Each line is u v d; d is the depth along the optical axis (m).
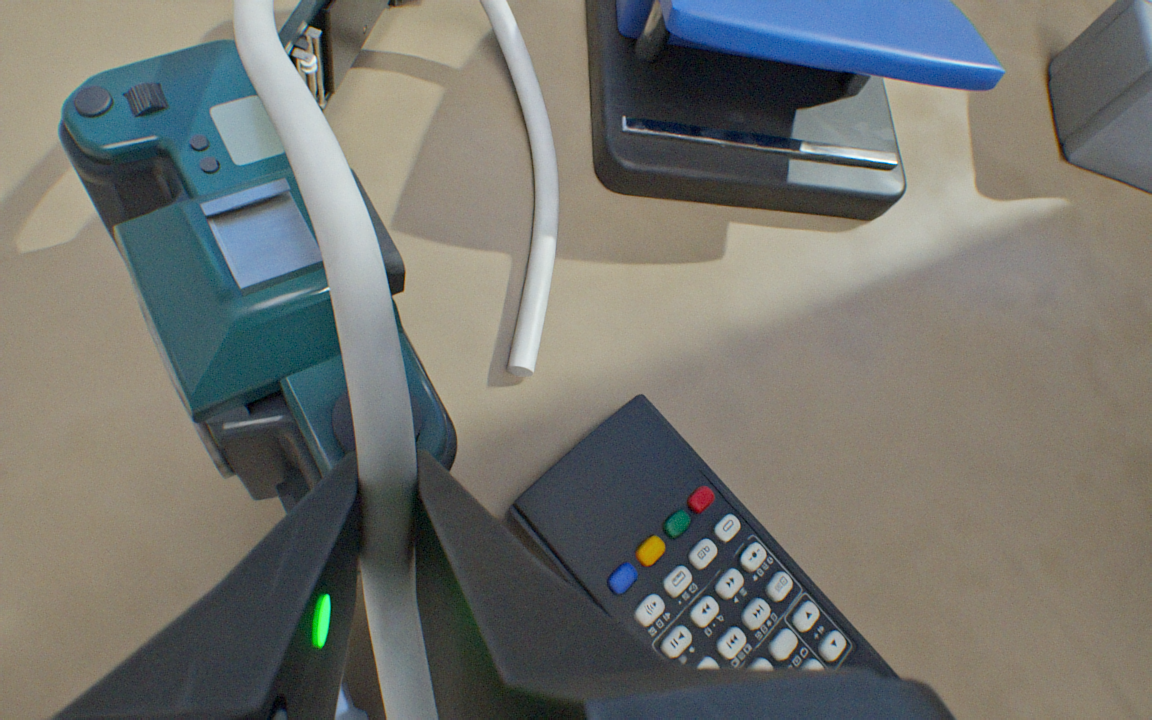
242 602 0.079
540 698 0.060
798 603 0.208
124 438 0.200
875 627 0.234
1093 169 0.336
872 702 0.054
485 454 0.223
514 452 0.225
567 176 0.266
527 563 0.090
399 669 0.115
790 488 0.244
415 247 0.241
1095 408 0.289
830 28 0.218
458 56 0.273
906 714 0.053
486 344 0.235
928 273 0.292
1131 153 0.323
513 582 0.086
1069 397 0.287
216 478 0.202
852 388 0.264
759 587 0.207
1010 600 0.249
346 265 0.108
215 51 0.172
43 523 0.187
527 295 0.237
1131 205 0.339
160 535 0.194
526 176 0.262
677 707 0.052
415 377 0.154
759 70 0.286
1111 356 0.301
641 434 0.214
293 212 0.146
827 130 0.283
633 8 0.261
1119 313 0.311
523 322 0.233
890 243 0.292
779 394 0.256
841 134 0.284
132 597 0.187
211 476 0.202
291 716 0.076
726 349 0.257
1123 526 0.272
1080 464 0.277
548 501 0.200
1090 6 0.392
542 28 0.287
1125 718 0.244
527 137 0.268
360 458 0.108
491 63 0.275
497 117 0.267
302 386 0.148
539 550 0.200
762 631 0.202
